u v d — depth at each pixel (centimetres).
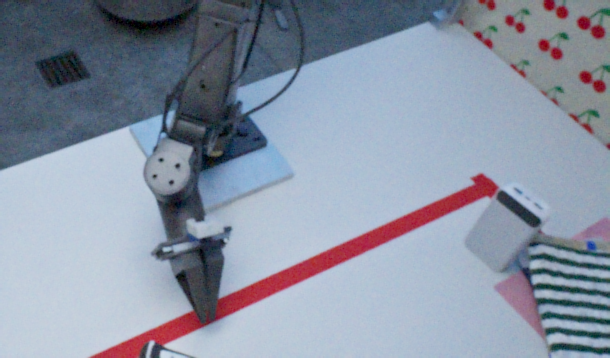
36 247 103.0
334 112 123.6
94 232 105.0
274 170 112.3
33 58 234.8
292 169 112.5
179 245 87.5
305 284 100.2
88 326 94.8
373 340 94.7
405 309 98.0
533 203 92.8
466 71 132.0
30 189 110.1
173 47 240.8
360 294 99.4
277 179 111.2
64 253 102.4
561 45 121.8
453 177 114.4
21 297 97.4
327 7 260.5
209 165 111.4
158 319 95.8
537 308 98.6
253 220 107.4
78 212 107.4
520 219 94.2
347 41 247.6
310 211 108.9
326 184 112.6
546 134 121.6
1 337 93.3
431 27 140.6
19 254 102.1
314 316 96.8
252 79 231.2
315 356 92.9
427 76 130.8
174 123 93.7
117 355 92.1
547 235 102.0
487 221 99.3
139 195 110.0
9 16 249.4
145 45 241.0
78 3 255.6
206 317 96.2
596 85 118.1
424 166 115.8
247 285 99.8
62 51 237.6
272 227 106.7
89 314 96.0
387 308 98.0
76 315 95.8
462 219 108.8
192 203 90.7
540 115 124.7
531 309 98.5
